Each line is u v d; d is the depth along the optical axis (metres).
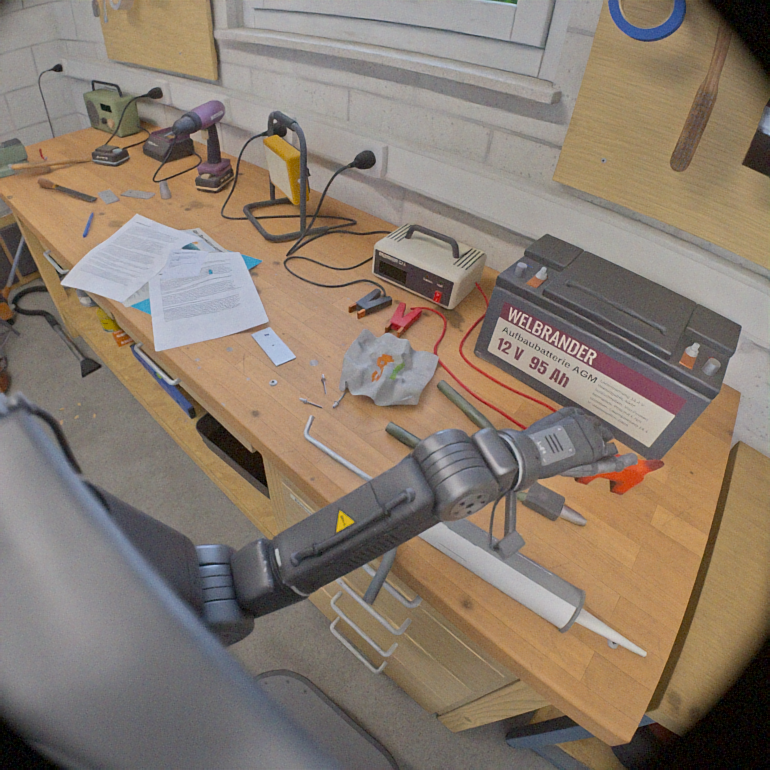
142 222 1.091
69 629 0.105
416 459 0.426
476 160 0.927
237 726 0.093
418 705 1.112
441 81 0.885
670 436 0.606
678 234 0.727
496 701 0.727
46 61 2.034
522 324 0.705
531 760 1.004
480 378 0.770
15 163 1.395
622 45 0.611
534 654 0.460
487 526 0.573
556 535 0.565
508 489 0.437
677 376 0.559
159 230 1.066
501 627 0.482
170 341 0.807
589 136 0.720
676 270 0.722
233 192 1.282
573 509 0.593
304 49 1.026
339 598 0.994
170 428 1.492
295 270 0.994
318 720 0.894
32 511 0.128
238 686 0.100
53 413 1.772
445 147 0.961
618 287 0.659
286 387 0.737
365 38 1.008
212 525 1.469
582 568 0.533
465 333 0.857
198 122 1.110
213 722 0.093
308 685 0.946
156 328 0.831
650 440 0.633
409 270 0.898
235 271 0.956
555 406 0.729
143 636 0.106
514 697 0.664
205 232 1.105
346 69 1.024
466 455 0.405
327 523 0.425
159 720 0.092
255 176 1.373
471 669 0.674
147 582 0.117
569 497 0.607
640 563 0.536
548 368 0.709
